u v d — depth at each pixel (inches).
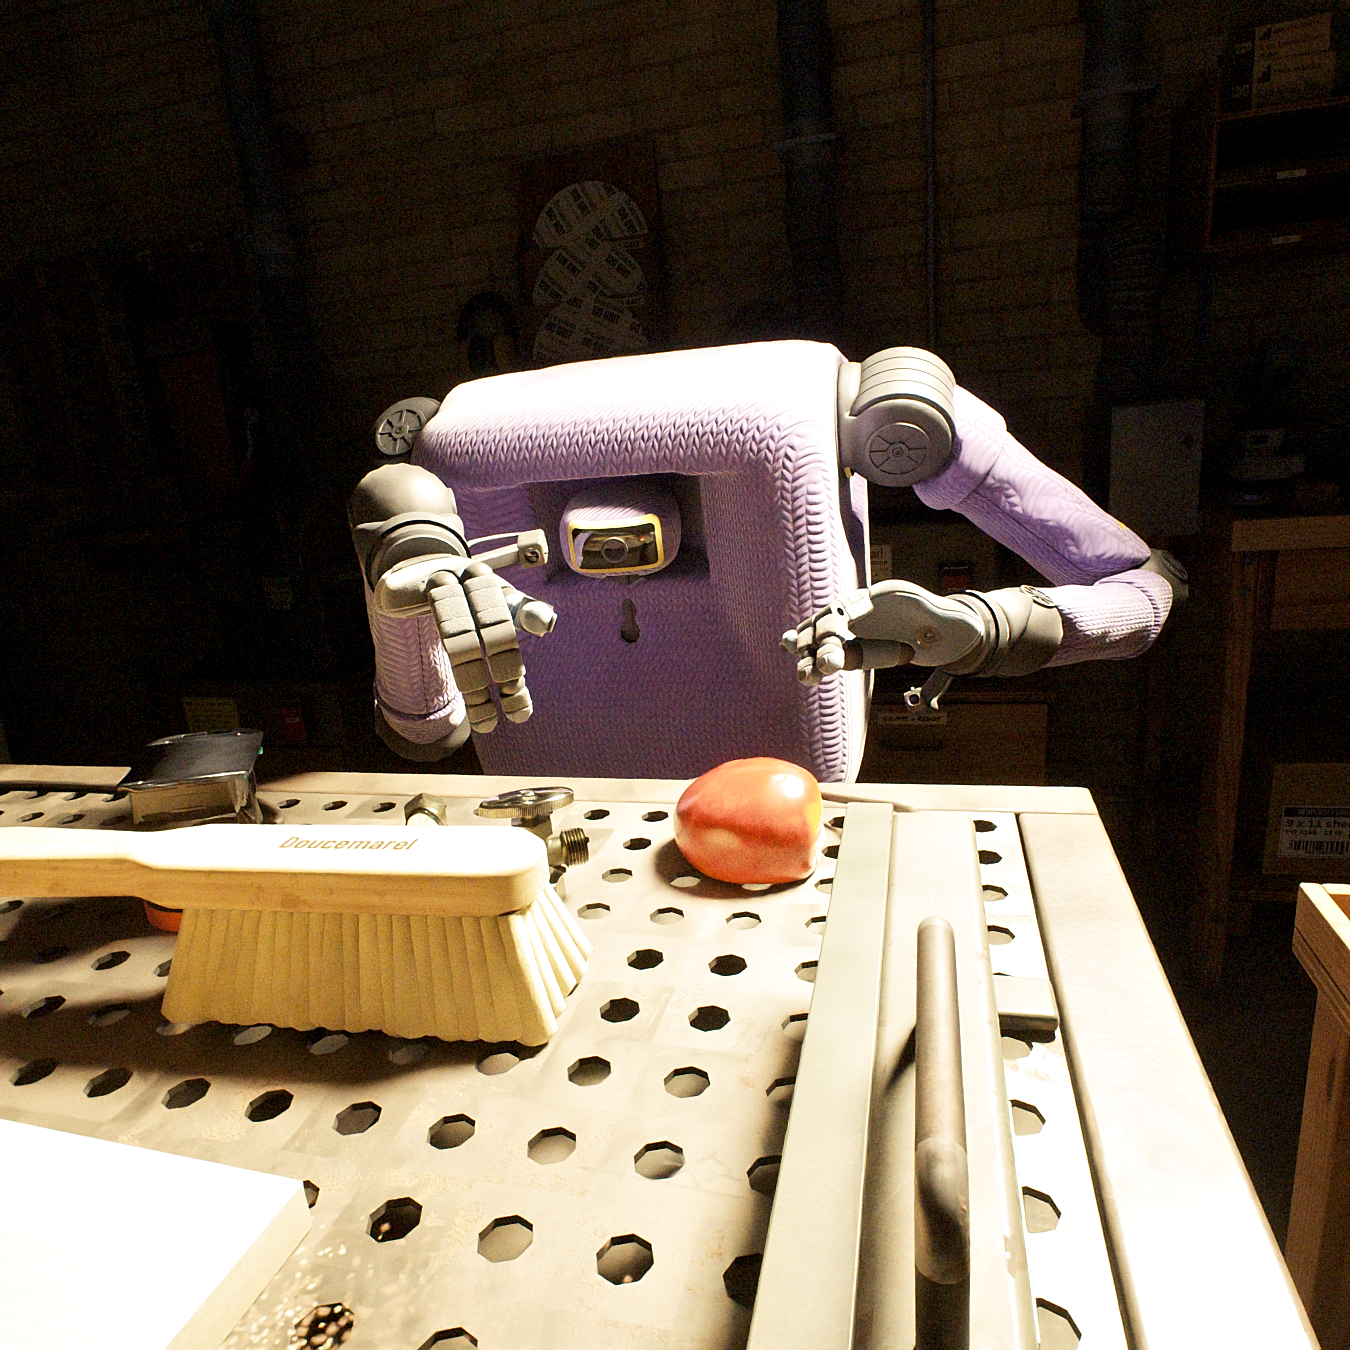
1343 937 19.95
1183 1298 9.96
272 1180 11.72
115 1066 15.47
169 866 16.02
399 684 29.24
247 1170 11.92
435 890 14.95
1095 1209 11.17
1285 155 72.91
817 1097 9.32
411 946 15.36
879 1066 9.86
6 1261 10.83
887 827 15.13
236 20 84.50
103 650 118.55
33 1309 10.17
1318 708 74.26
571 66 84.78
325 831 16.77
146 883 16.17
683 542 37.37
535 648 36.72
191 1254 10.71
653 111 84.08
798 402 30.36
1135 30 67.70
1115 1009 14.70
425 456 33.94
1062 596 29.67
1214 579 67.99
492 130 88.16
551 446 32.22
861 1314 7.17
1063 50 74.95
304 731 80.46
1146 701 83.13
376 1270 11.20
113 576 114.79
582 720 36.67
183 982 16.25
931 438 32.71
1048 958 16.40
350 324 97.39
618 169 85.82
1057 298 80.05
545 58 85.15
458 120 88.70
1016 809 22.13
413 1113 13.81
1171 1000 14.81
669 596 34.92
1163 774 85.39
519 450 32.57
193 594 112.39
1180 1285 10.11
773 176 83.07
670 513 32.55
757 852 19.23
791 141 74.72
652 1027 15.34
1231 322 77.25
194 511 82.12
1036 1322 7.43
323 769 81.75
